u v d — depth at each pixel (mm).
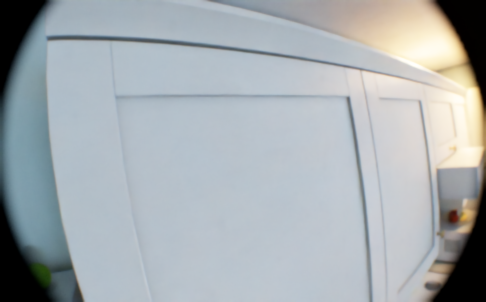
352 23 891
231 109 316
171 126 269
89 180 212
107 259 212
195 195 277
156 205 252
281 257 338
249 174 322
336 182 424
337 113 446
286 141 365
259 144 336
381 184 503
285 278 339
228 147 308
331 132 430
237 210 306
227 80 308
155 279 241
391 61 548
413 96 680
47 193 412
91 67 220
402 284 564
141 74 248
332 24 887
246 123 327
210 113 298
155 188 253
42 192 407
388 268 502
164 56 264
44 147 417
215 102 304
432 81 803
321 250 387
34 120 409
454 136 1017
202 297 268
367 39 1070
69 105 207
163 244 251
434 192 724
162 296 243
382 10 792
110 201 220
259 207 325
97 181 216
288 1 700
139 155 247
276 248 335
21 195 383
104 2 205
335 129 437
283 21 329
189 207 272
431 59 1485
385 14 825
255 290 309
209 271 276
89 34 216
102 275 207
